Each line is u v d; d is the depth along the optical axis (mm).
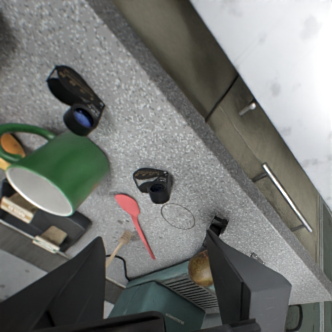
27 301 81
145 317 77
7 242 573
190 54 384
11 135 343
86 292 109
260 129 537
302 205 634
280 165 580
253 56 228
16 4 213
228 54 231
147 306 537
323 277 504
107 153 330
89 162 306
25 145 353
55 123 308
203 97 382
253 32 213
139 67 233
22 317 74
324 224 1220
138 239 503
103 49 227
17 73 265
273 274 106
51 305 80
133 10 302
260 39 216
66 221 503
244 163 435
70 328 71
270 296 98
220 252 126
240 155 431
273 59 226
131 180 363
